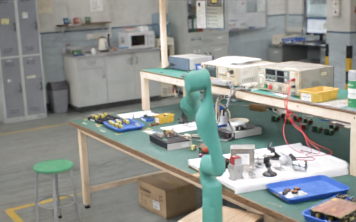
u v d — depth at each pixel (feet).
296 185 9.824
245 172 10.301
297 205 8.966
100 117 15.444
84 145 15.559
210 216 8.811
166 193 14.776
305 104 10.956
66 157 20.906
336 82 22.887
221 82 12.840
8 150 22.162
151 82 30.265
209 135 8.445
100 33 30.128
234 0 34.384
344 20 22.103
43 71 28.889
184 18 31.050
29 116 27.293
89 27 29.831
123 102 29.756
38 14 28.317
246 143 12.590
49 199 16.719
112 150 21.576
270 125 14.106
